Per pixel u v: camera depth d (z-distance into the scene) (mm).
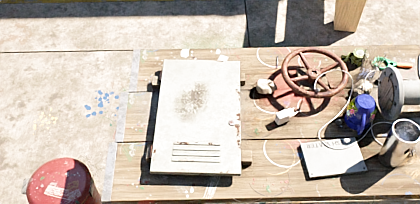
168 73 1729
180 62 1763
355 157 1544
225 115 1610
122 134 1621
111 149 1583
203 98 1656
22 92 2708
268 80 1718
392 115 1556
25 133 2531
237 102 1645
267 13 3125
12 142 2495
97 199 2003
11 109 2631
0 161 2423
